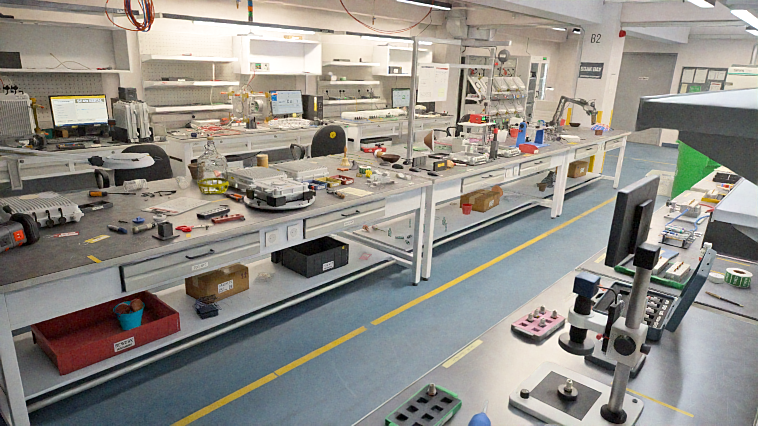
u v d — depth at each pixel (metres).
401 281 4.017
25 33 4.573
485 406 1.218
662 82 11.700
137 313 2.762
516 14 6.300
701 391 1.372
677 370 1.464
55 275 1.941
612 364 1.445
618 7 7.048
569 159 5.771
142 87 5.456
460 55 9.371
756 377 1.446
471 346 1.544
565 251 4.825
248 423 2.397
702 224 2.899
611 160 9.820
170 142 5.273
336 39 7.389
